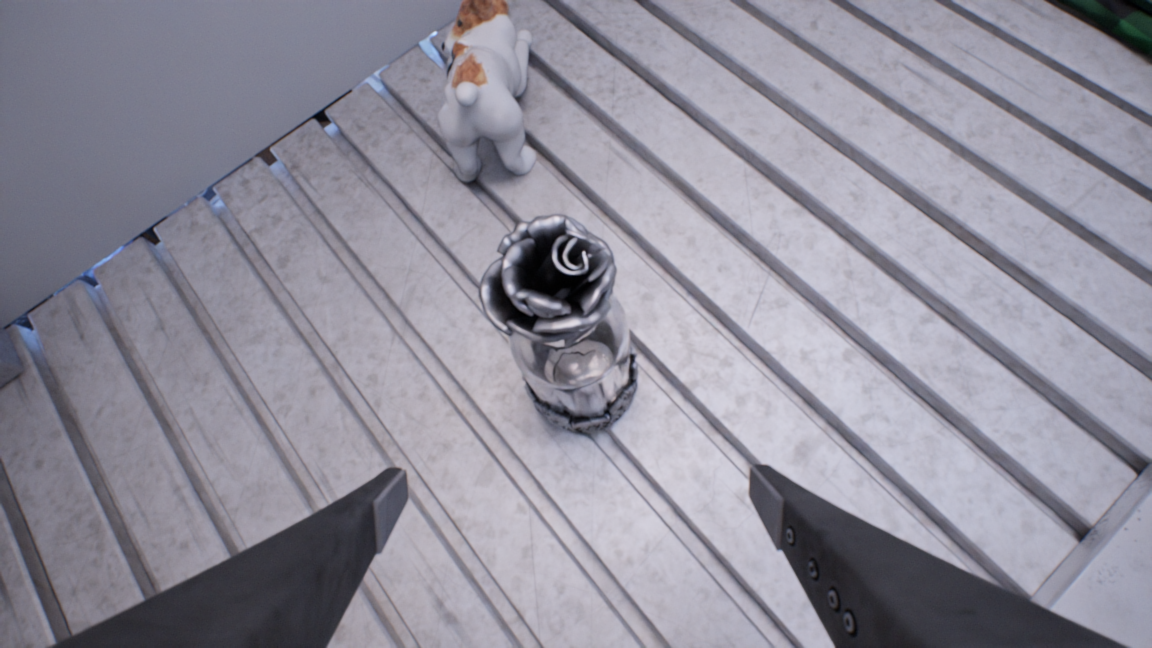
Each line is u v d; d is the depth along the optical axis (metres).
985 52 0.367
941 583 0.085
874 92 0.371
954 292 0.312
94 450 0.328
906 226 0.329
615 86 0.386
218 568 0.091
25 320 1.236
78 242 0.357
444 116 0.321
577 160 0.367
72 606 0.298
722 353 0.312
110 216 0.359
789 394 0.313
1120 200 0.322
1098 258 0.311
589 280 0.180
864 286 0.318
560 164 0.370
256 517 0.305
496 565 0.285
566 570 0.281
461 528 0.293
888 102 0.367
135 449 0.326
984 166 0.344
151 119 0.336
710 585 0.272
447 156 0.394
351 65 0.395
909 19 0.382
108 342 0.353
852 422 0.293
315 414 0.323
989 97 0.362
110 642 0.073
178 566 0.300
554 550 0.285
